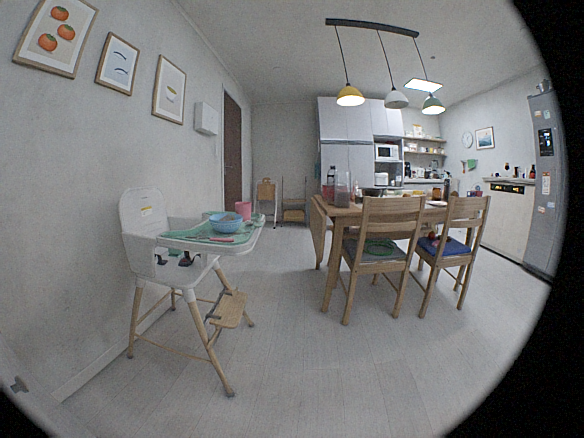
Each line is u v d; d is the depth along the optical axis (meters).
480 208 0.534
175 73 1.160
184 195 1.405
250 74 2.381
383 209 0.803
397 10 0.786
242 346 0.793
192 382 0.522
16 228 0.291
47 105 0.393
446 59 1.055
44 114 0.389
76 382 0.267
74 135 0.539
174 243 0.499
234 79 2.491
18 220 0.303
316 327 0.899
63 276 0.448
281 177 3.548
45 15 0.223
